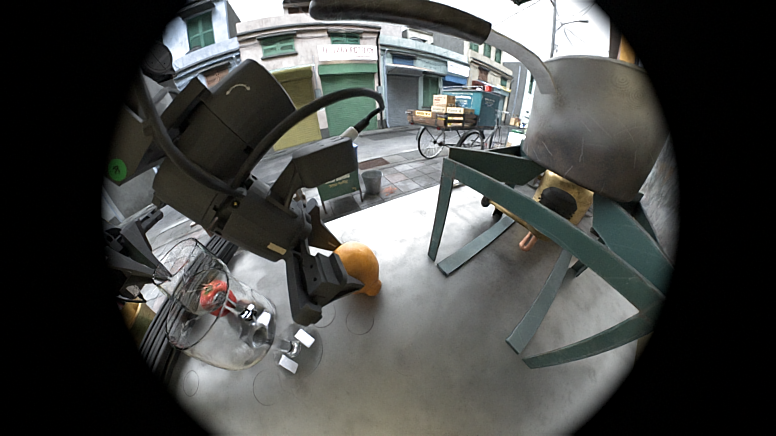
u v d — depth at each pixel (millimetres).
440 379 113
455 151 145
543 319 139
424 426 76
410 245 273
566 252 210
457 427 70
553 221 76
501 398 84
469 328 155
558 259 203
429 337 153
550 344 111
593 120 54
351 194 2020
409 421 81
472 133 1941
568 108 67
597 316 110
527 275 199
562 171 87
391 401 98
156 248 1084
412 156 3156
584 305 131
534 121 107
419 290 205
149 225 83
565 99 67
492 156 135
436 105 2219
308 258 105
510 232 279
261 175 2965
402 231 303
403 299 196
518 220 241
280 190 110
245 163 58
